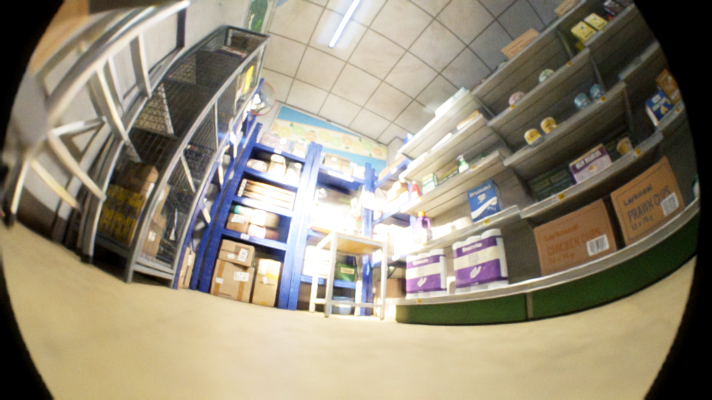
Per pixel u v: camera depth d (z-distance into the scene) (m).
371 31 2.086
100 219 0.408
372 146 3.814
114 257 0.671
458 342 0.445
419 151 2.024
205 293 1.413
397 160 2.600
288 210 2.111
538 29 1.345
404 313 1.237
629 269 0.226
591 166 0.500
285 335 0.484
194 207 1.071
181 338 0.213
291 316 1.124
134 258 0.463
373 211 2.707
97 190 0.336
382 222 2.654
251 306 1.316
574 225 0.515
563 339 0.205
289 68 2.639
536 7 1.076
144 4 0.126
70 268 0.163
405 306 1.252
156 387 0.073
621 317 0.121
